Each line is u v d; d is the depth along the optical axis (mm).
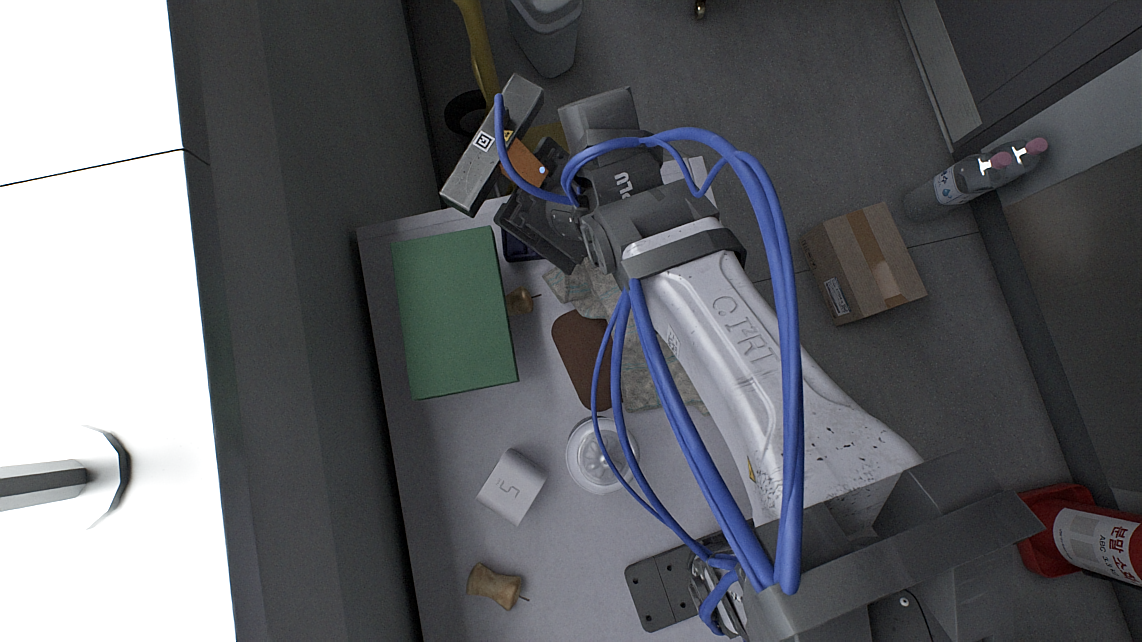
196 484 322
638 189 393
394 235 668
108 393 331
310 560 421
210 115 420
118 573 313
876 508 231
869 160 1593
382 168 920
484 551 603
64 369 334
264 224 467
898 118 1616
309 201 576
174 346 336
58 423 328
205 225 365
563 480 617
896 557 182
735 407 246
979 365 1488
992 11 1372
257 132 492
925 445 1450
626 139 360
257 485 374
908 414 1465
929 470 203
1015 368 1486
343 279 624
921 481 200
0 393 331
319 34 738
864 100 1627
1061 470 1439
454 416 629
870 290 1371
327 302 564
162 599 311
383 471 615
